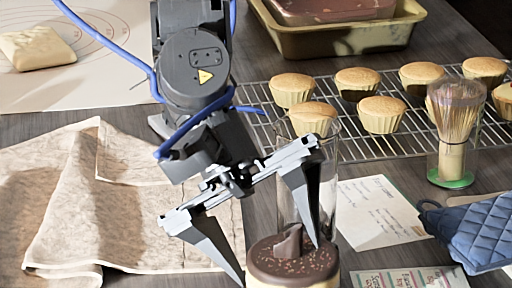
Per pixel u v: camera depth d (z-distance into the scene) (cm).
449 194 125.3
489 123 138.8
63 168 131.5
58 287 108.5
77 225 116.5
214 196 102.4
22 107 148.4
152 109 147.5
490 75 145.5
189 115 100.6
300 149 99.4
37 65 159.4
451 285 108.6
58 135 139.5
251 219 120.8
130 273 111.4
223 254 102.0
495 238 108.3
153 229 118.4
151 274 111.2
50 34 166.9
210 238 101.9
